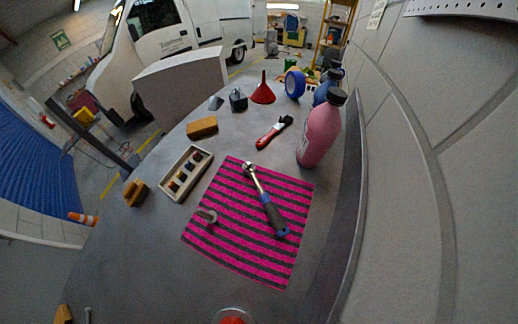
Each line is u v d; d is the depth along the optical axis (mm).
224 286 200
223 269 218
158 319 144
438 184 71
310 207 286
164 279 196
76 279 134
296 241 244
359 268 133
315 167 343
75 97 1704
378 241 128
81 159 1537
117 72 1022
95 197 1142
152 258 217
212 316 164
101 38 1729
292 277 208
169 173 321
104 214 258
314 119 237
